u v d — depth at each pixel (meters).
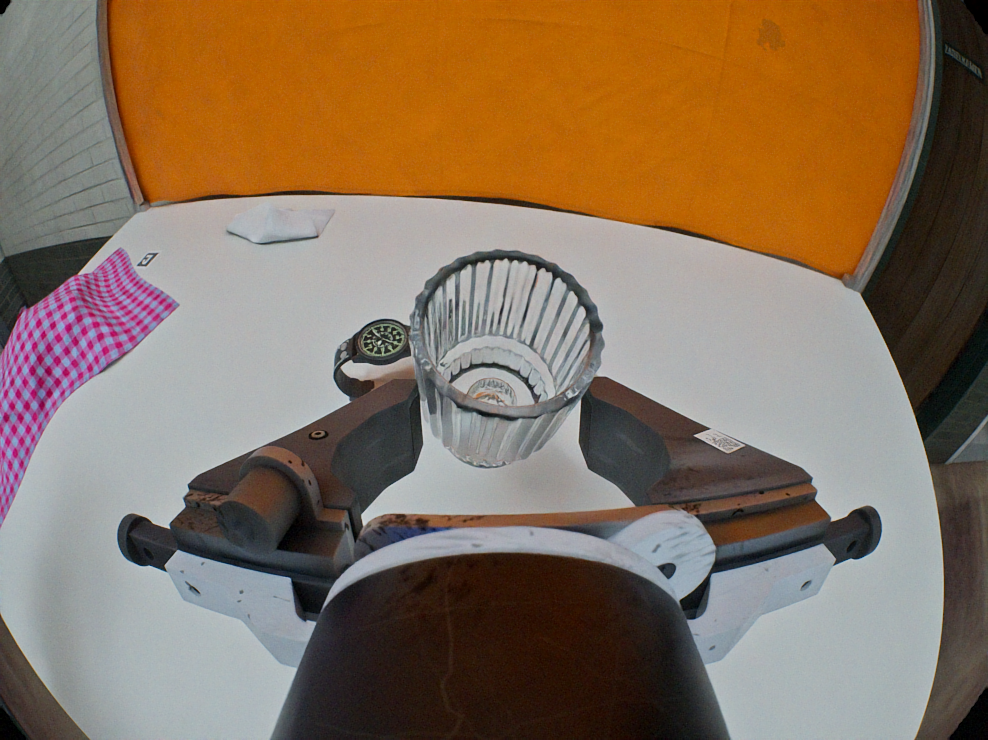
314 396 0.351
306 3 0.365
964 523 0.752
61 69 0.375
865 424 0.329
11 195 0.673
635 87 0.406
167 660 0.183
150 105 0.471
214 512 0.073
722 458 0.087
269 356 0.380
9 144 0.484
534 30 0.385
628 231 0.530
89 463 0.281
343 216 0.546
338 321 0.411
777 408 0.347
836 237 0.464
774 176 0.435
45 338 0.309
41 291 1.116
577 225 0.533
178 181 0.602
